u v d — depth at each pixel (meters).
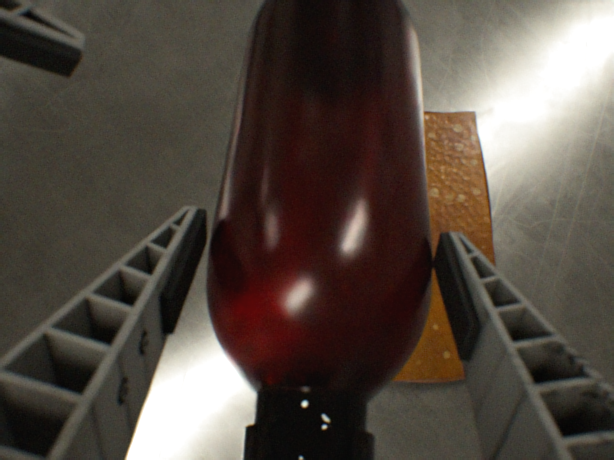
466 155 0.296
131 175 0.301
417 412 0.275
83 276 0.289
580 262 0.292
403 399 0.276
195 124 0.307
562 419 0.081
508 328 0.096
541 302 0.287
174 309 0.096
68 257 0.291
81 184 0.300
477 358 0.094
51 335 0.075
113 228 0.295
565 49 0.318
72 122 0.307
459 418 0.275
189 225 0.111
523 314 0.095
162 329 0.097
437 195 0.291
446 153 0.296
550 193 0.300
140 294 0.086
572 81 0.314
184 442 0.272
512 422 0.078
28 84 0.312
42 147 0.304
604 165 0.303
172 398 0.276
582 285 0.289
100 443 0.069
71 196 0.298
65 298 0.286
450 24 0.321
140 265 0.100
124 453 0.080
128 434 0.081
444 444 0.272
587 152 0.305
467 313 0.096
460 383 0.278
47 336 0.076
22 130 0.306
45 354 0.077
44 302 0.286
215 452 0.271
